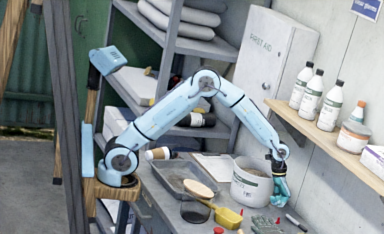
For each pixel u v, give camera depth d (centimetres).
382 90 191.1
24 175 343.5
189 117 252.3
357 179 203.0
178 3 216.7
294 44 212.0
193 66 307.0
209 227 197.1
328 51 213.5
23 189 328.8
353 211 205.4
